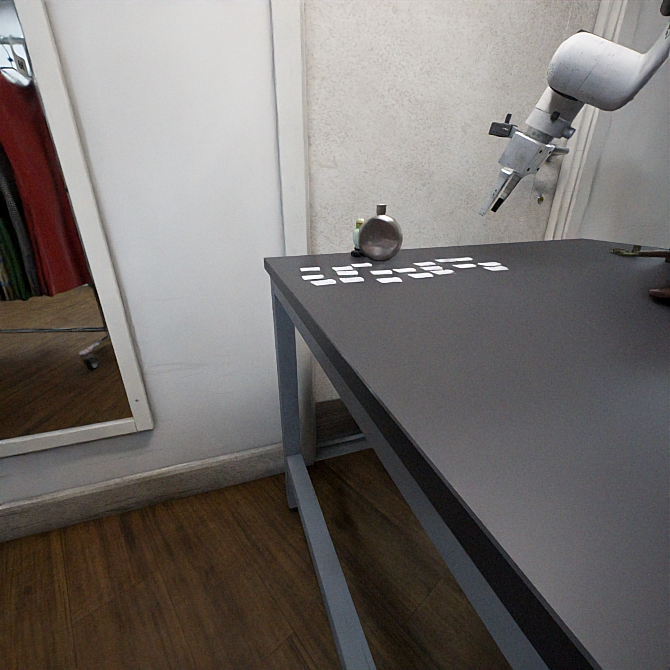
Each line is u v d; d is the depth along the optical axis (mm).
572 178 1095
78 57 627
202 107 713
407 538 924
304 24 758
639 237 1284
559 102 606
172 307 845
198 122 721
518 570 128
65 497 930
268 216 836
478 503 155
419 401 231
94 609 770
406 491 232
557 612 115
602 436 197
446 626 736
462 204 1054
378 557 876
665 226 1306
